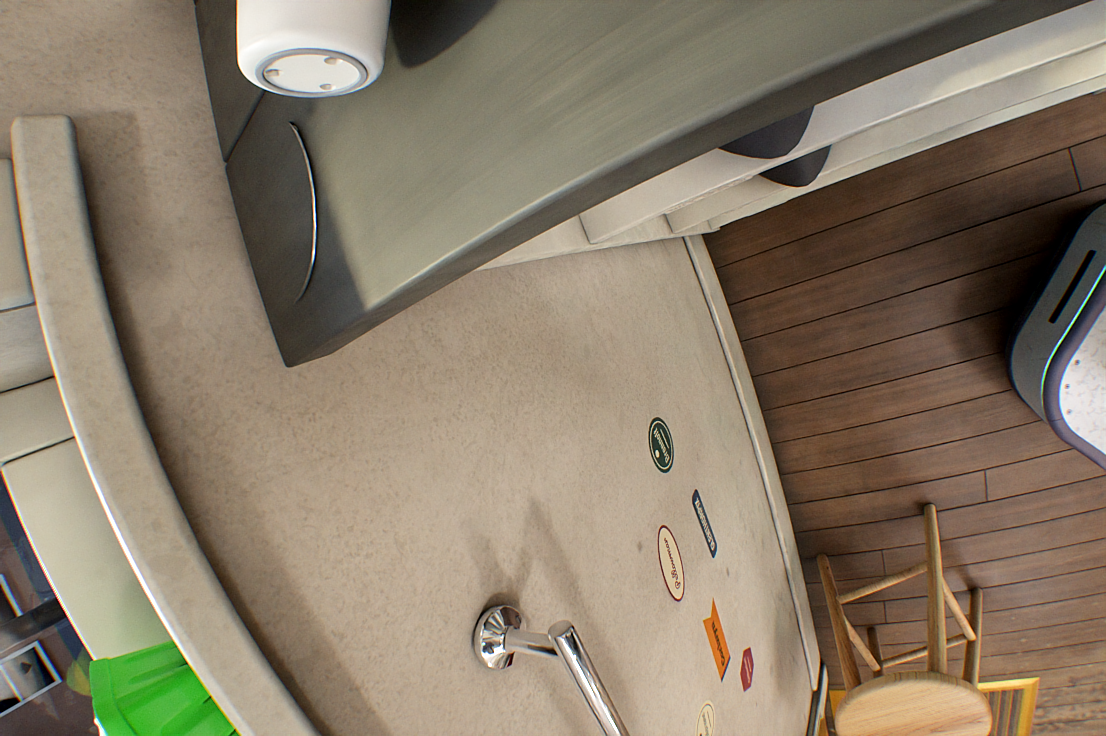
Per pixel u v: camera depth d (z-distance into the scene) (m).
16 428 0.182
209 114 0.215
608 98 0.092
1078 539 0.671
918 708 0.550
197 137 0.208
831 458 0.966
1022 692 0.778
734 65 0.077
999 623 0.802
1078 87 0.455
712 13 0.076
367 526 0.246
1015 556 0.762
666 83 0.085
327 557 0.221
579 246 0.417
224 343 0.206
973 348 0.745
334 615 0.213
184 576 0.138
